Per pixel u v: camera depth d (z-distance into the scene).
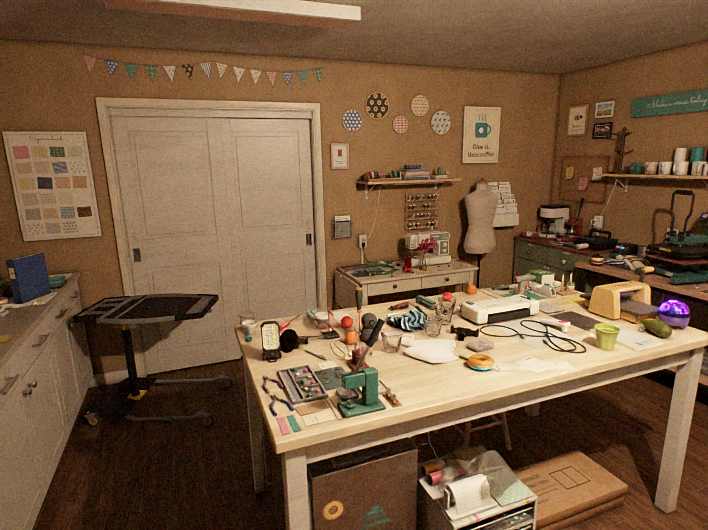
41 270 2.590
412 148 3.965
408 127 3.908
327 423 1.312
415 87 3.852
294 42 3.004
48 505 2.226
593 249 3.849
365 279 3.490
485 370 1.607
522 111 4.304
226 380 3.333
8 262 2.411
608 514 2.100
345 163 3.760
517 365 1.650
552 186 4.619
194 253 3.497
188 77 3.205
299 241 3.834
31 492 2.008
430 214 4.177
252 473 2.425
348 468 1.536
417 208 4.088
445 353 1.737
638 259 3.385
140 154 3.217
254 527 2.067
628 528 2.019
